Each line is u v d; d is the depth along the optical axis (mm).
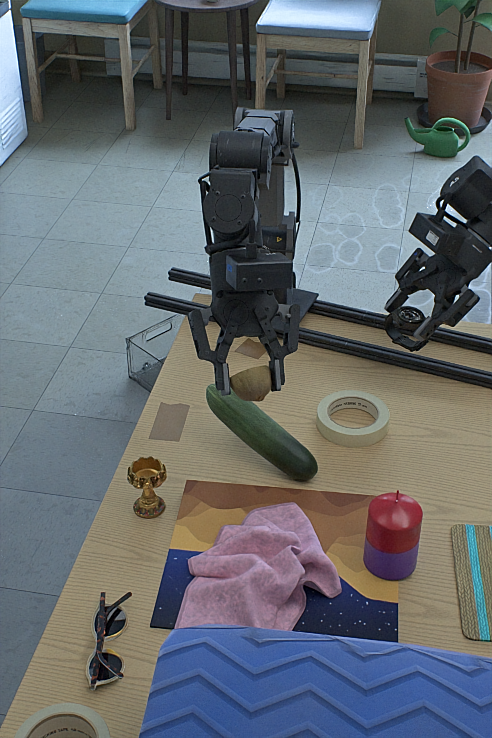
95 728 1095
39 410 2768
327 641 1060
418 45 4457
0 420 2733
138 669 1214
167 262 3412
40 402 2797
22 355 2976
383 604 1291
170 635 1061
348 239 3542
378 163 4041
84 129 4304
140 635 1255
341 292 3261
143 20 4627
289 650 1045
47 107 4497
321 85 4634
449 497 1454
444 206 1444
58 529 2405
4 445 2650
